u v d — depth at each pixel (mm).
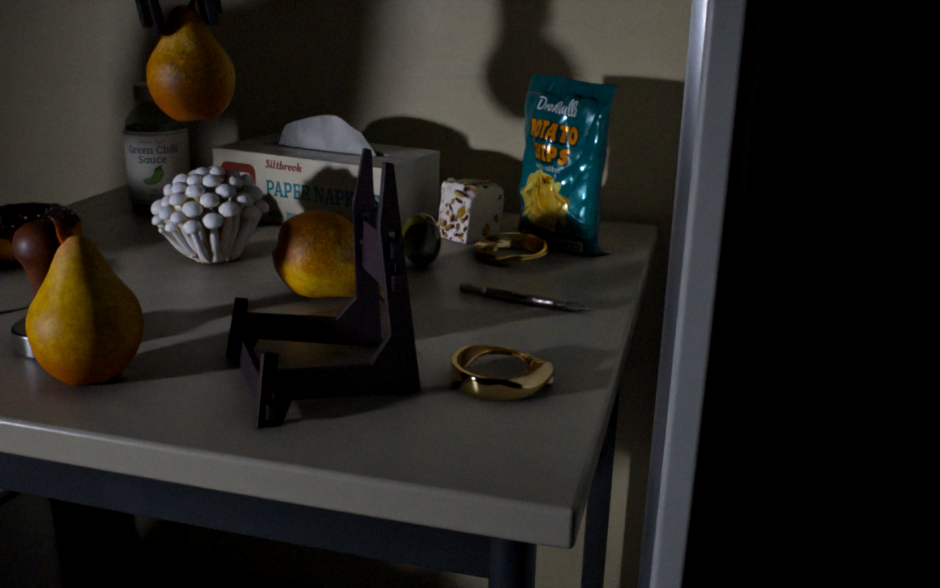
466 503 483
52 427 540
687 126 405
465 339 686
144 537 1395
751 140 406
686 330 423
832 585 1120
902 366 1016
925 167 947
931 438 1032
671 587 467
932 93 924
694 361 426
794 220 999
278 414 548
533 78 939
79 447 537
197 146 1163
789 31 942
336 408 572
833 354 1033
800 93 957
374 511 499
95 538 1423
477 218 931
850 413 1048
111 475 580
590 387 611
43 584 1265
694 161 400
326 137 1000
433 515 490
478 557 530
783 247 1011
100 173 1214
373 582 1304
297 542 560
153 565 1406
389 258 571
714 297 415
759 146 985
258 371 574
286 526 558
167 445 523
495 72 1035
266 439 532
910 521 1069
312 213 739
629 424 1125
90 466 540
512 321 724
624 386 1111
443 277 824
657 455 457
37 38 1176
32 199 1256
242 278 808
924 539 1071
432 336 690
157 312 723
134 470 532
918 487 1054
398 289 572
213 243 822
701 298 416
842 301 1012
